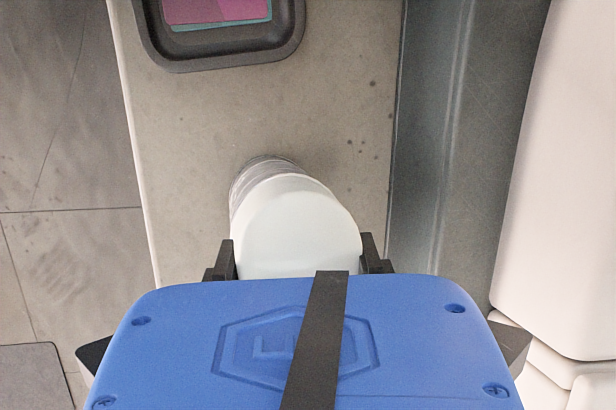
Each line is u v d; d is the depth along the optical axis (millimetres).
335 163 314
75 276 1230
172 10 266
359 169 317
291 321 129
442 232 244
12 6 981
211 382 108
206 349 119
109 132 1086
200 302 139
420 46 253
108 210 1162
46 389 1367
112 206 1159
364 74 292
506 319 251
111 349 126
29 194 1132
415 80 263
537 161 214
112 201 1154
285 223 184
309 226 186
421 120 258
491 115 220
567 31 195
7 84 1032
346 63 289
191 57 275
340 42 284
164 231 325
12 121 1063
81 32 1001
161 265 335
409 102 273
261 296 139
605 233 180
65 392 1376
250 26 274
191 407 101
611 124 173
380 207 329
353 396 100
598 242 183
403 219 296
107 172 1124
